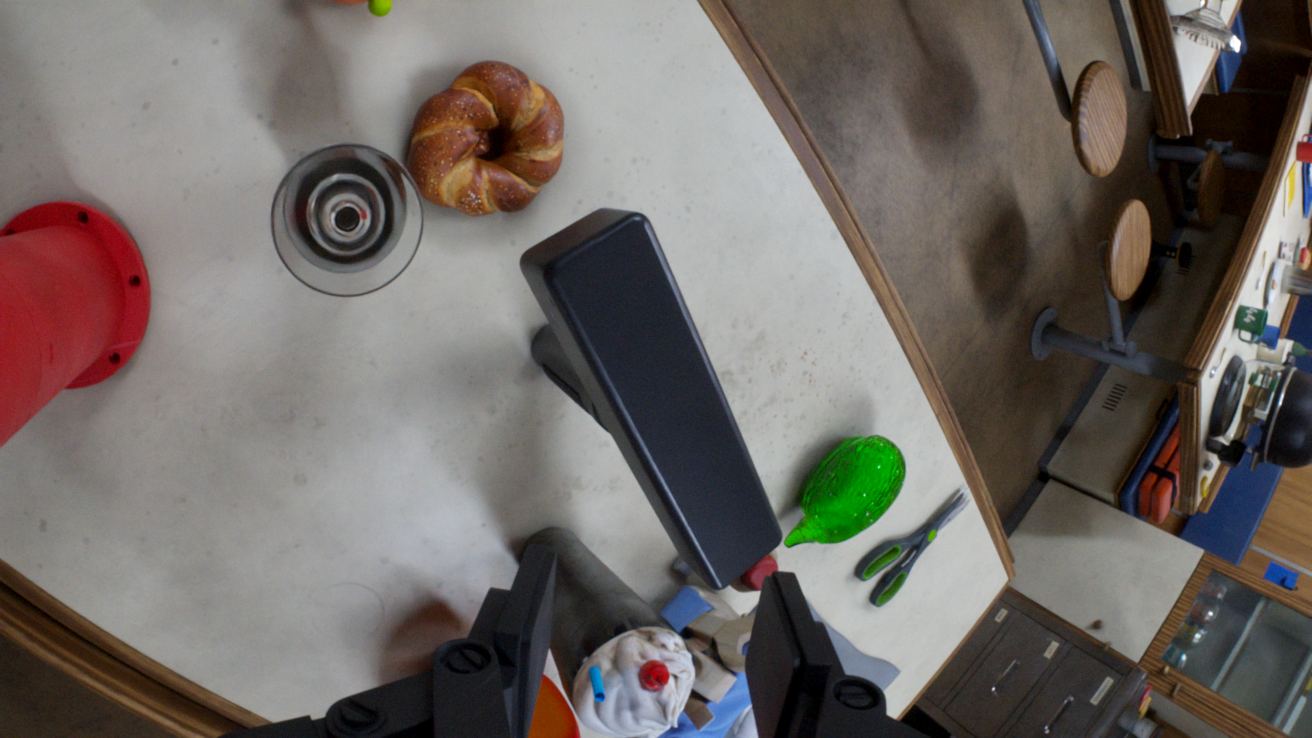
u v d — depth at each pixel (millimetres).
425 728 96
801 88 1419
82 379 333
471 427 491
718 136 521
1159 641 1732
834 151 1514
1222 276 2344
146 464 377
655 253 279
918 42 1550
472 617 538
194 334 375
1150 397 2277
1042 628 1852
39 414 330
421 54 396
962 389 2041
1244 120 2096
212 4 321
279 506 433
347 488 456
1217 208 1910
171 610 407
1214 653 1782
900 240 1705
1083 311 2354
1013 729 1691
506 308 478
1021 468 2421
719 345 580
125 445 366
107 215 323
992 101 1751
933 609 920
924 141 1652
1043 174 1973
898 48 1523
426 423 473
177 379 376
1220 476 1754
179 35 317
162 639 407
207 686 434
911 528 816
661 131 496
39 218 295
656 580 625
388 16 378
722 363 587
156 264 351
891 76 1536
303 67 363
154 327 360
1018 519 2444
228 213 366
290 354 411
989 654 1915
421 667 527
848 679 114
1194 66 955
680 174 514
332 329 421
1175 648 1748
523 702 117
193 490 398
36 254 238
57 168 301
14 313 196
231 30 333
